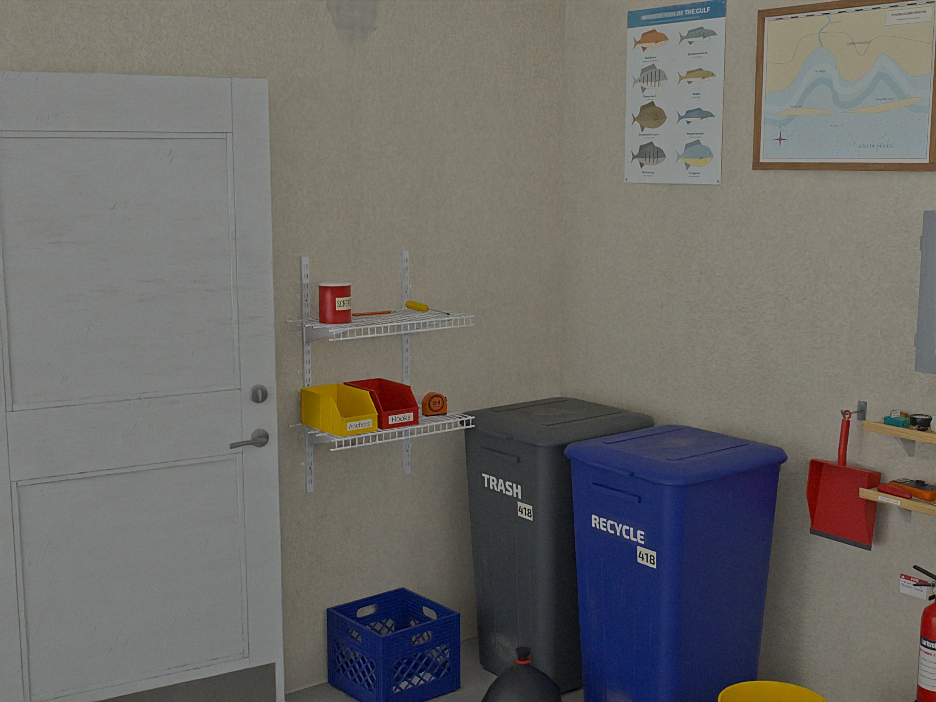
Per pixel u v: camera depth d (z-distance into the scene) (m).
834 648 3.843
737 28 3.912
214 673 3.802
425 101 4.211
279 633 3.894
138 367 3.563
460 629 4.606
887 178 3.532
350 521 4.236
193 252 3.597
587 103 4.496
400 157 4.177
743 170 3.948
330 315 3.844
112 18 3.510
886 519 3.646
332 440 3.799
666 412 4.327
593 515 3.721
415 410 3.993
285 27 3.850
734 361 4.055
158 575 3.679
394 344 4.258
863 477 3.643
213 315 3.654
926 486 3.458
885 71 3.493
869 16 3.517
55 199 3.384
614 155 4.410
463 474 4.521
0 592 3.445
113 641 3.637
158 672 3.713
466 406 4.490
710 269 4.100
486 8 4.322
